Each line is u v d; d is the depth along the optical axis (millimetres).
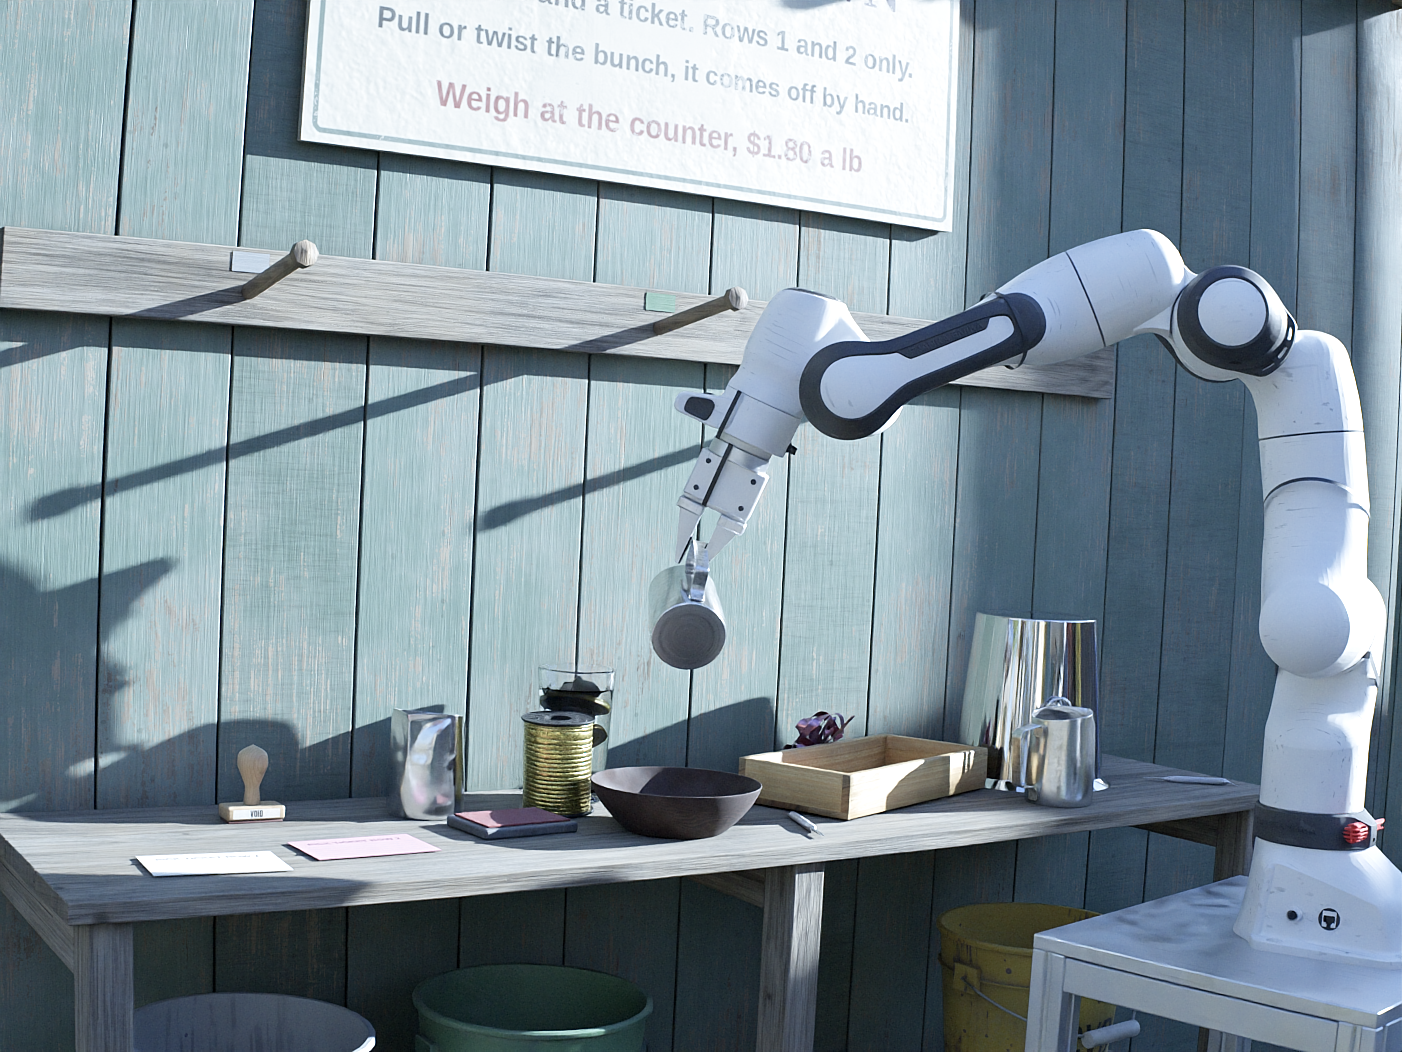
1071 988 1777
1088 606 2532
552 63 2008
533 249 2023
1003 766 2183
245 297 1816
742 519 1932
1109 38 2512
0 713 1720
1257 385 1809
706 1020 2203
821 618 2271
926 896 2391
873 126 2262
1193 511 2645
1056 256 1862
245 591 1857
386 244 1926
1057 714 2136
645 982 2151
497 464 2011
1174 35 2587
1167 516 2615
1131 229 2548
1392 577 2940
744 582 2203
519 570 2033
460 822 1790
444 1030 1766
